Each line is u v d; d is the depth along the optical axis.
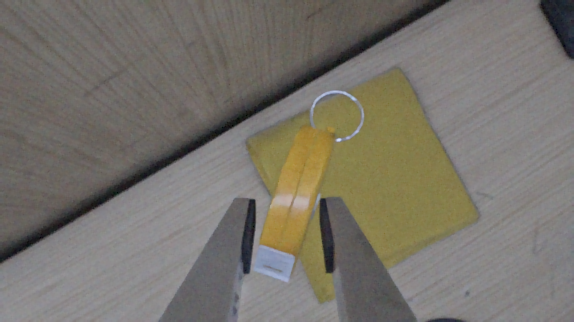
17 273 0.460
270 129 0.466
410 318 0.106
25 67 0.222
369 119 0.468
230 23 0.296
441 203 0.465
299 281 0.461
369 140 0.472
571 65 0.492
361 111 0.188
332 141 0.152
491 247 0.468
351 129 0.467
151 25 0.249
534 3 0.500
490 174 0.477
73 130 0.311
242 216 0.155
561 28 0.488
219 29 0.295
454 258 0.466
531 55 0.493
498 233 0.469
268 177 0.462
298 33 0.376
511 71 0.490
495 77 0.489
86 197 0.461
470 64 0.491
